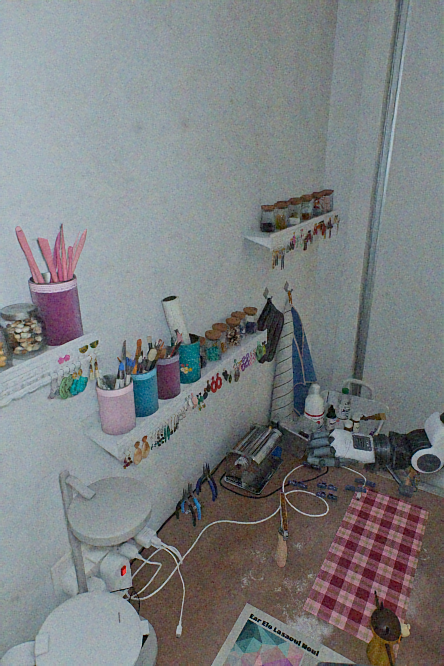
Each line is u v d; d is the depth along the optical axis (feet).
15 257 2.525
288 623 3.487
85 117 2.752
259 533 4.267
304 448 5.048
